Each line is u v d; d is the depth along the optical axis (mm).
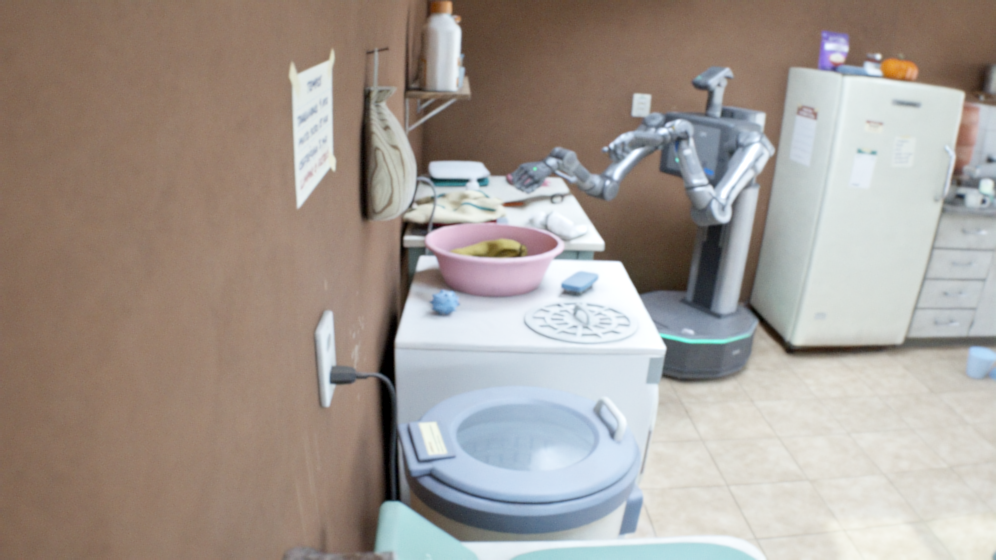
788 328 3247
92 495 275
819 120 2946
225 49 445
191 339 413
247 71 501
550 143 3373
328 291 909
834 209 2923
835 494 2219
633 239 3598
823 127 2913
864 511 2119
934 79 3316
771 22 3173
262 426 578
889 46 3237
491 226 1987
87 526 267
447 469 1121
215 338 459
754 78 3285
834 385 2997
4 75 206
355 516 1153
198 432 421
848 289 3089
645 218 3555
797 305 3177
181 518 380
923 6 3152
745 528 2059
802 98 3098
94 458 281
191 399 411
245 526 511
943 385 2992
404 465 1191
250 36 499
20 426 224
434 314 1659
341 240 1006
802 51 3237
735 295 3098
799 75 3114
